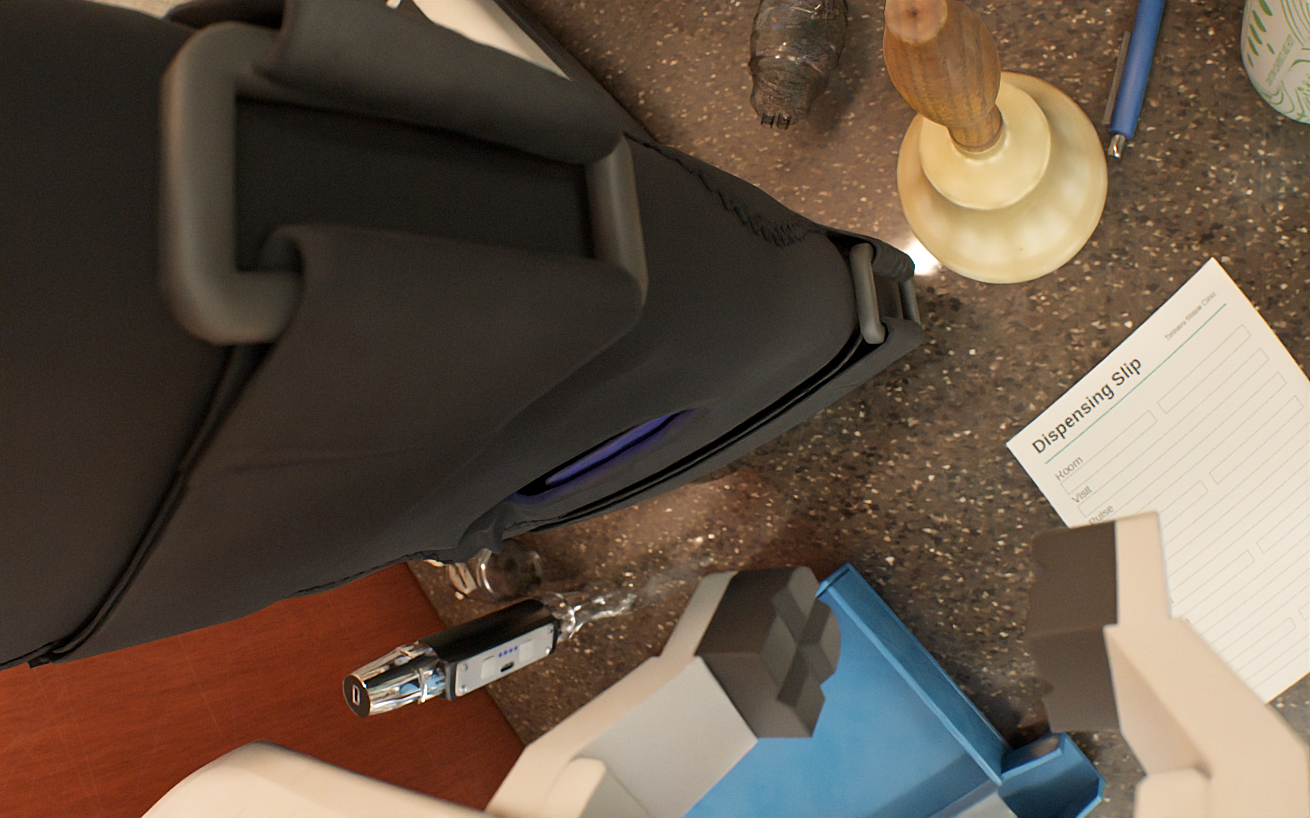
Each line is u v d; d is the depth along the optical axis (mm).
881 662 277
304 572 126
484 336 73
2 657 116
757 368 162
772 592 92
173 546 81
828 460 305
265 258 58
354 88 63
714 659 88
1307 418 194
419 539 174
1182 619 54
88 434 60
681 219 117
